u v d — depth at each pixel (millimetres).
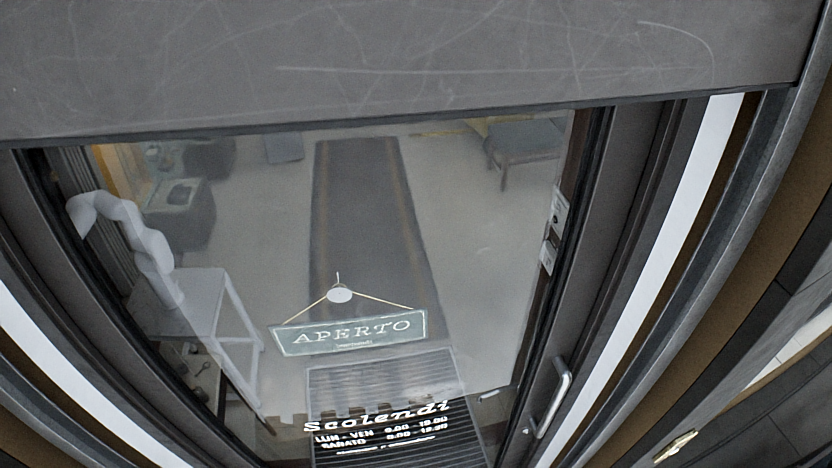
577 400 907
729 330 478
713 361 501
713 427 1286
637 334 682
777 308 408
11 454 171
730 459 1481
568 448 956
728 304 484
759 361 528
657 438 603
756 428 1619
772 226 425
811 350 1586
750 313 448
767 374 1500
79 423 329
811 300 458
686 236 571
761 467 1405
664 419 591
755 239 449
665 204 595
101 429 373
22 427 213
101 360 407
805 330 1693
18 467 170
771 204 428
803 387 1802
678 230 588
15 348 265
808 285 399
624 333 722
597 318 719
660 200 585
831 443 1091
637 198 596
